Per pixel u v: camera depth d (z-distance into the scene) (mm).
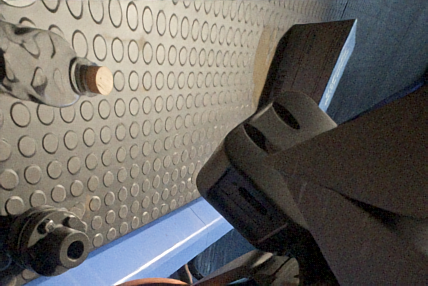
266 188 117
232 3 507
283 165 70
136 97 404
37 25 288
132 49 375
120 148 410
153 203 513
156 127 454
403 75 2918
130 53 375
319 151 58
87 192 390
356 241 53
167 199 543
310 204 63
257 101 699
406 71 2958
